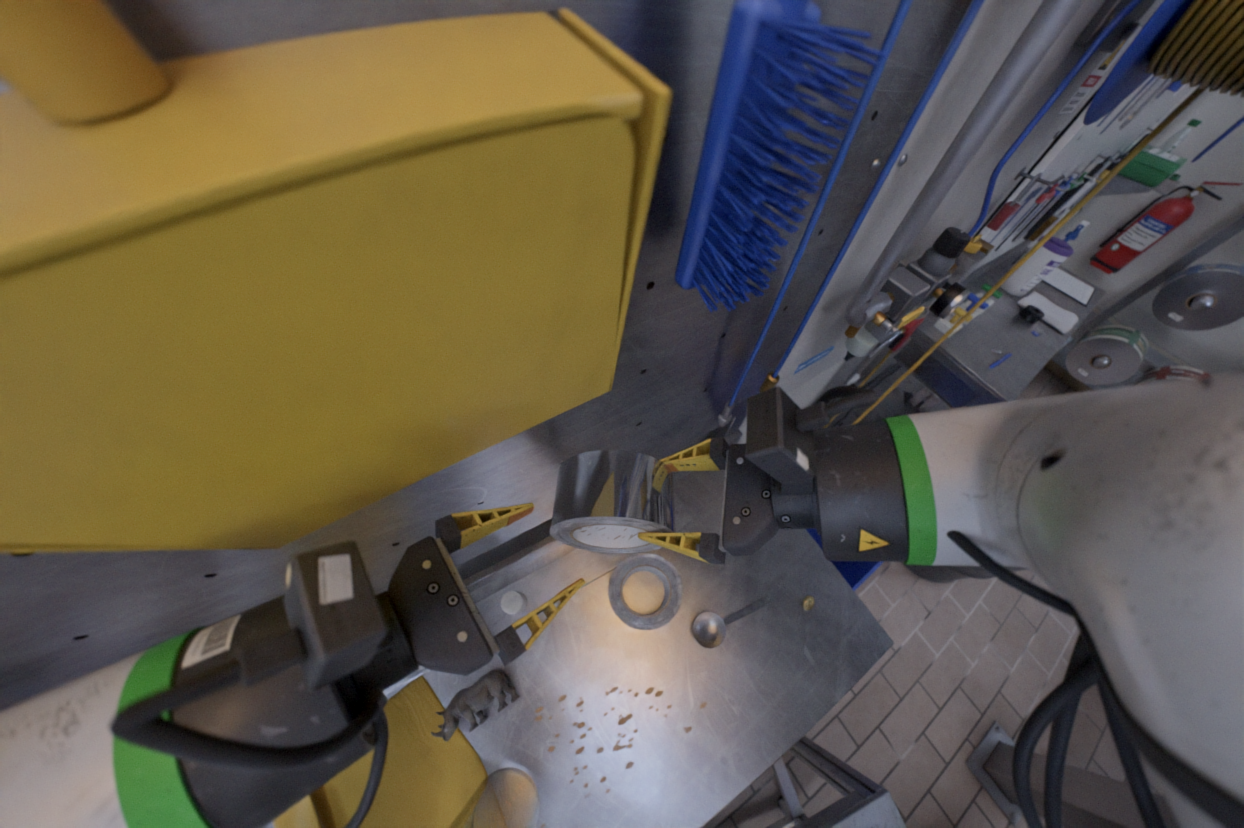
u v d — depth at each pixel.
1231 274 1.106
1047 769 0.137
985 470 0.155
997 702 1.071
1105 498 0.079
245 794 0.104
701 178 0.152
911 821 0.900
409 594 0.190
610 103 0.078
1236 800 0.057
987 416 0.173
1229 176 1.163
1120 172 1.022
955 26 0.186
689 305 0.286
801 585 0.577
